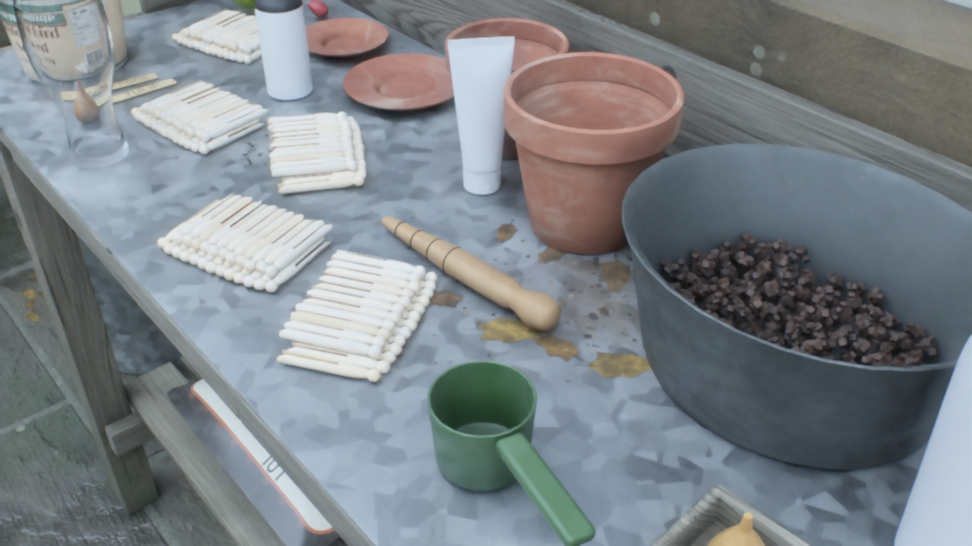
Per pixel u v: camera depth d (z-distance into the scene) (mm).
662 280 667
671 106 876
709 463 696
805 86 867
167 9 1393
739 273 863
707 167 813
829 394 625
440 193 990
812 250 836
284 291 860
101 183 1009
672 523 653
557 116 934
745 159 815
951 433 542
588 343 802
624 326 819
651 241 799
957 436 534
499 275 831
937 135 787
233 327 820
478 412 717
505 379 695
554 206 869
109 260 926
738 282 808
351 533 665
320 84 1194
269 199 982
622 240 901
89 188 1001
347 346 771
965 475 526
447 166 1034
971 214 729
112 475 1670
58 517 1718
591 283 867
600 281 868
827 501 667
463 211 963
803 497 670
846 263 823
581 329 816
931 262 759
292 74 1138
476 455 645
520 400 693
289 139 1044
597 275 877
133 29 1335
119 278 1065
